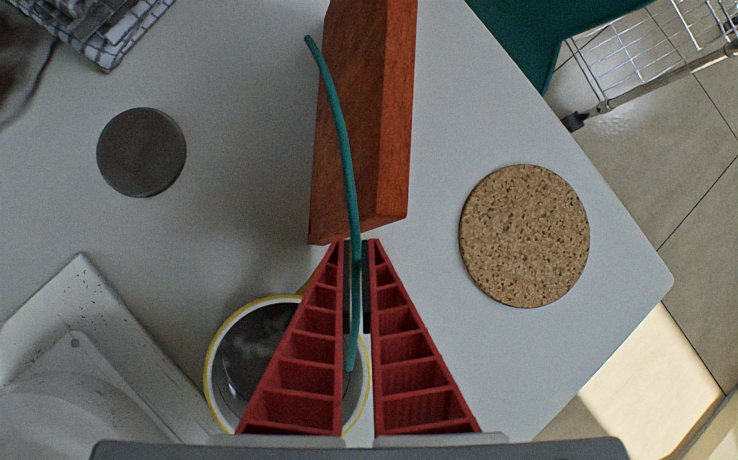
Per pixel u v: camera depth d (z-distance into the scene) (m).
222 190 0.375
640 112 1.311
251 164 0.380
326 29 0.378
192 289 0.365
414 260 0.400
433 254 0.404
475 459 0.091
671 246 1.303
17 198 0.343
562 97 1.264
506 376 0.409
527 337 0.415
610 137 1.285
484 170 0.417
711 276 1.326
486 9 0.721
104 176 0.353
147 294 0.358
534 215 0.417
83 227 0.352
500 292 0.407
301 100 0.391
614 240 0.438
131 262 0.358
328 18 0.372
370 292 0.160
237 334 0.363
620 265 0.438
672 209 1.311
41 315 0.333
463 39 0.422
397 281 0.164
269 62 0.388
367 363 0.291
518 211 0.415
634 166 1.294
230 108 0.380
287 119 0.388
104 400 0.300
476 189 0.408
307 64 0.394
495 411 0.406
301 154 0.388
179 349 0.360
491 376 0.407
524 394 0.412
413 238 0.401
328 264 0.169
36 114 0.349
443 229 0.407
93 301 0.342
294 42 0.393
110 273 0.354
